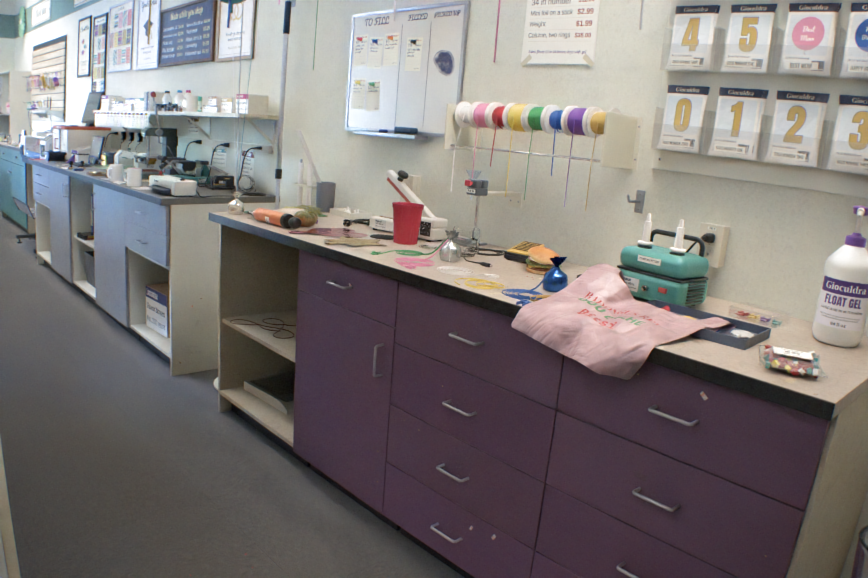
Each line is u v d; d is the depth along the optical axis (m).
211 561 1.968
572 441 1.574
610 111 1.955
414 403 1.980
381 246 2.274
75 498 2.203
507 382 1.706
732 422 1.279
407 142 2.809
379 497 2.157
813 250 1.689
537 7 2.248
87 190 4.585
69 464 2.418
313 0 3.204
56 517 2.078
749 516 1.265
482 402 1.777
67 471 2.368
